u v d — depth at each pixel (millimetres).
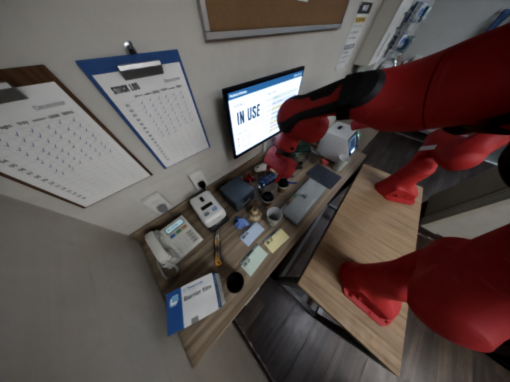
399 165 2051
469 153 484
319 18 600
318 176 894
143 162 465
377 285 409
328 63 883
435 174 1933
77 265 334
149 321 398
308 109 301
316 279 559
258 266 577
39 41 233
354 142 898
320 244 644
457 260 238
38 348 205
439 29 1759
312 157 954
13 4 204
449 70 161
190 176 619
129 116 360
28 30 222
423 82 179
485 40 144
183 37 350
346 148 849
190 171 630
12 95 235
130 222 571
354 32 873
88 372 231
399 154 2213
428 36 1839
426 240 1367
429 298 251
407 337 956
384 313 445
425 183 1830
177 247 597
